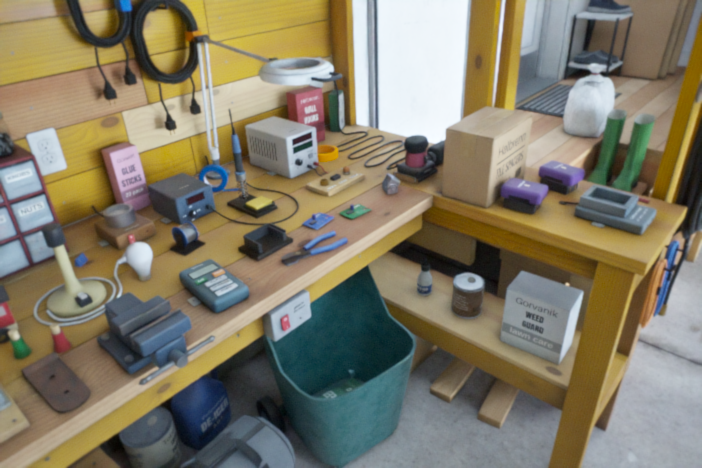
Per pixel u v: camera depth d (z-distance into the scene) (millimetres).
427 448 1869
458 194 1531
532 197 1420
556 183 1551
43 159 1382
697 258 2838
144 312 959
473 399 2054
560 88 3707
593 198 1394
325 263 1285
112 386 950
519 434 1906
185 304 1154
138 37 1419
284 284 1206
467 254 2130
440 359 2250
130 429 1749
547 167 1558
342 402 1567
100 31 1395
